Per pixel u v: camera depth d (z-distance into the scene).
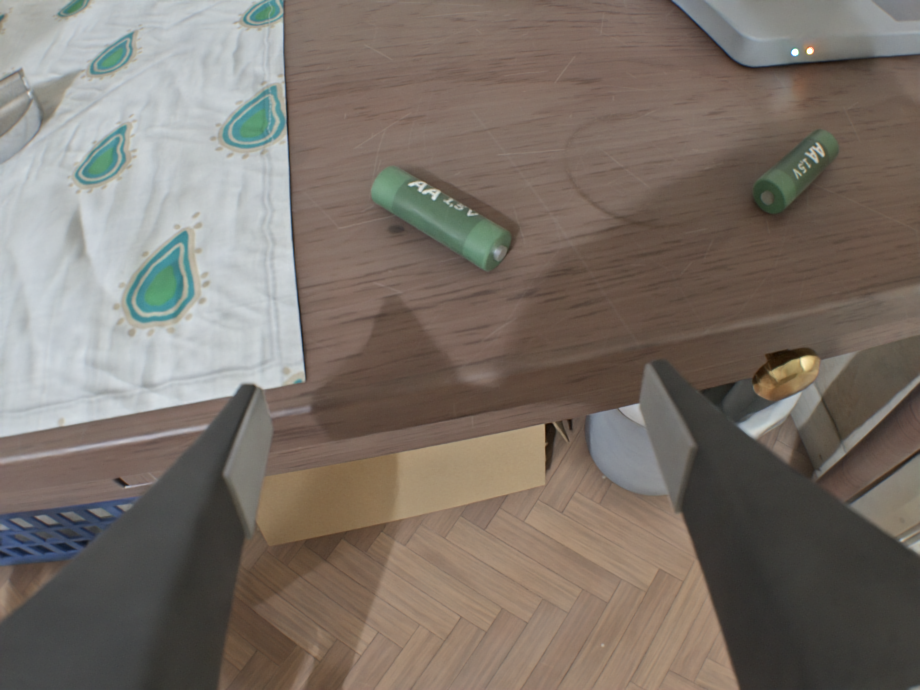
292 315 0.204
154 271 0.216
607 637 0.819
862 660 0.065
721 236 0.220
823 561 0.081
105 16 0.322
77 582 0.083
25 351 0.199
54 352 0.199
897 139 0.252
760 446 0.105
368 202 0.231
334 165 0.242
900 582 0.075
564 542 0.893
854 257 0.215
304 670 0.803
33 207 0.237
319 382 0.193
